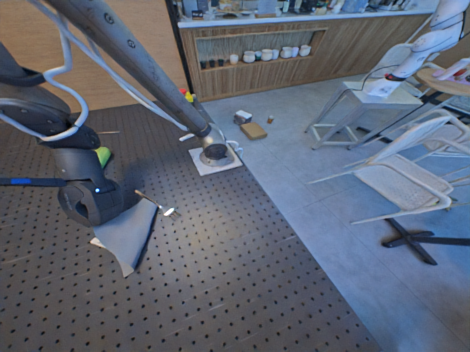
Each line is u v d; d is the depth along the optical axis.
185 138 0.537
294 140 1.724
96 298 0.284
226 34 1.495
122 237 0.315
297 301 0.289
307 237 1.113
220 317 0.273
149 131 0.562
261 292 0.295
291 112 2.050
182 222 0.370
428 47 0.806
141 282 0.300
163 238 0.348
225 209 0.392
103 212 0.290
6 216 0.368
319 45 1.979
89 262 0.317
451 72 1.079
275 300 0.289
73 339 0.253
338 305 0.287
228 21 1.388
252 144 1.669
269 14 1.469
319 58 2.173
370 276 0.982
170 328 0.263
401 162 1.020
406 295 0.930
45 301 0.280
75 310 0.273
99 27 0.144
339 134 1.807
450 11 0.737
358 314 0.873
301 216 1.205
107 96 0.600
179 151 0.507
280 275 0.312
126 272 0.306
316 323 0.272
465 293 0.943
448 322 0.863
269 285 0.302
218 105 2.104
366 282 0.963
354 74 2.796
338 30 1.885
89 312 0.272
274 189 1.343
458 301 0.919
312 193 1.329
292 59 2.025
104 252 0.328
